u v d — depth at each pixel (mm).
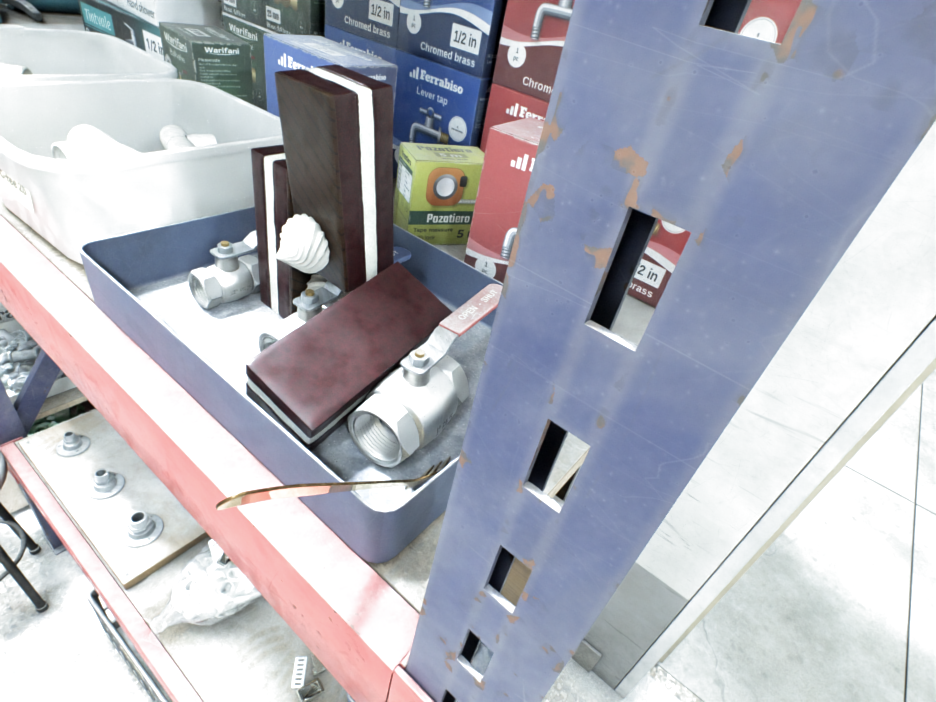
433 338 311
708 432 94
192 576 943
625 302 527
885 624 1722
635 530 114
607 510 117
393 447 308
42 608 1310
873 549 1966
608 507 116
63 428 1230
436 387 303
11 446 1194
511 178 414
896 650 1656
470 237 460
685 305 88
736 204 77
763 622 1648
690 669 1491
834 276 735
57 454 1174
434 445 328
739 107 73
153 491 1143
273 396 278
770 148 72
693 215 82
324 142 282
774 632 1628
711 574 1066
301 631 285
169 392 327
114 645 1265
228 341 371
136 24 817
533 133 412
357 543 256
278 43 526
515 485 133
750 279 80
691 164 79
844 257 720
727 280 82
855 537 1997
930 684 1588
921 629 1732
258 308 407
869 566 1899
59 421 1649
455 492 151
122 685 1229
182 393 328
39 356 1187
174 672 907
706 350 89
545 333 108
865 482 2255
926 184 641
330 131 274
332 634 254
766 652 1572
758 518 951
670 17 74
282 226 354
